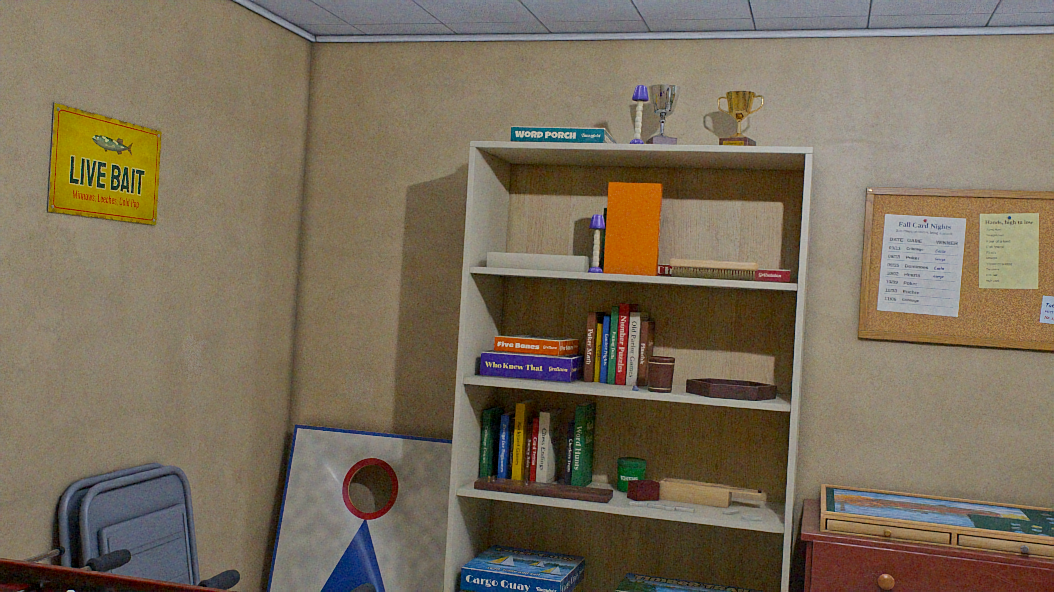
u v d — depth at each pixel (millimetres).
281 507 3406
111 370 2650
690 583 3084
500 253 3018
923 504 2836
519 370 3038
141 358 2763
